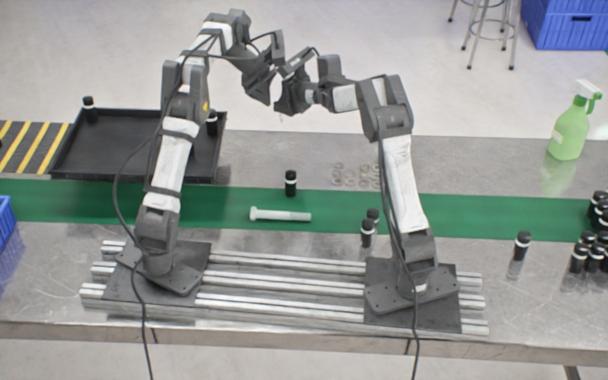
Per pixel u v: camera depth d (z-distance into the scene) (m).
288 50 4.115
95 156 1.766
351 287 1.491
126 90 3.759
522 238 1.552
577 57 4.021
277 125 3.497
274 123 3.512
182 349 2.412
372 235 1.606
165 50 4.113
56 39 4.210
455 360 2.377
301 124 3.504
